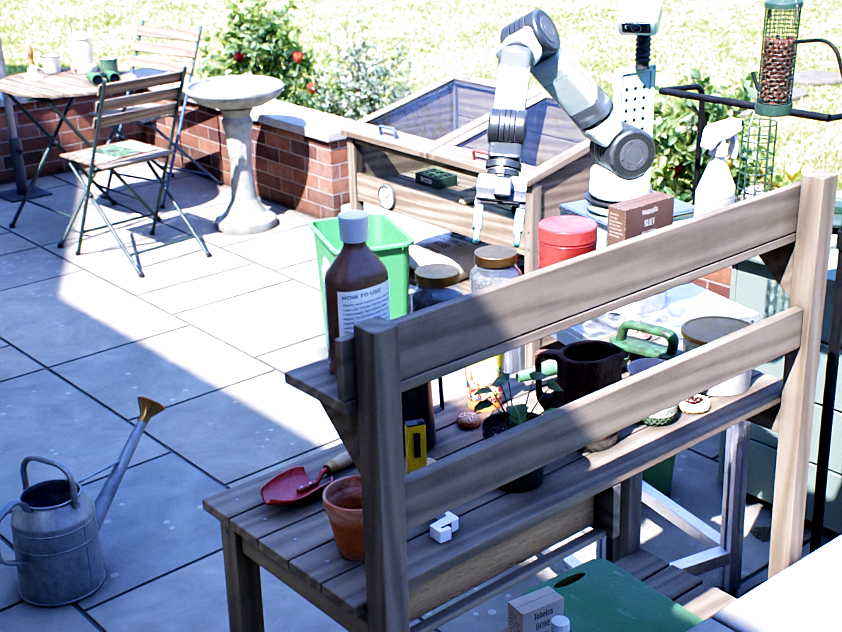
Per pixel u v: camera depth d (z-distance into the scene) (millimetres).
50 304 5271
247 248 5894
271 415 4248
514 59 2546
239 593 2152
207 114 6862
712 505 3644
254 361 4671
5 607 3279
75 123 7175
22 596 3300
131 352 4780
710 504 3650
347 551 1926
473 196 4649
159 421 4230
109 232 6162
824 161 7372
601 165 2894
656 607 2660
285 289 5376
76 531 3225
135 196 6204
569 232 1983
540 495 2105
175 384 4501
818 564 2538
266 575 3363
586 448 2236
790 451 2463
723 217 2164
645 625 2604
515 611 2461
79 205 5970
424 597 1978
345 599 1844
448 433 2322
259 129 6504
